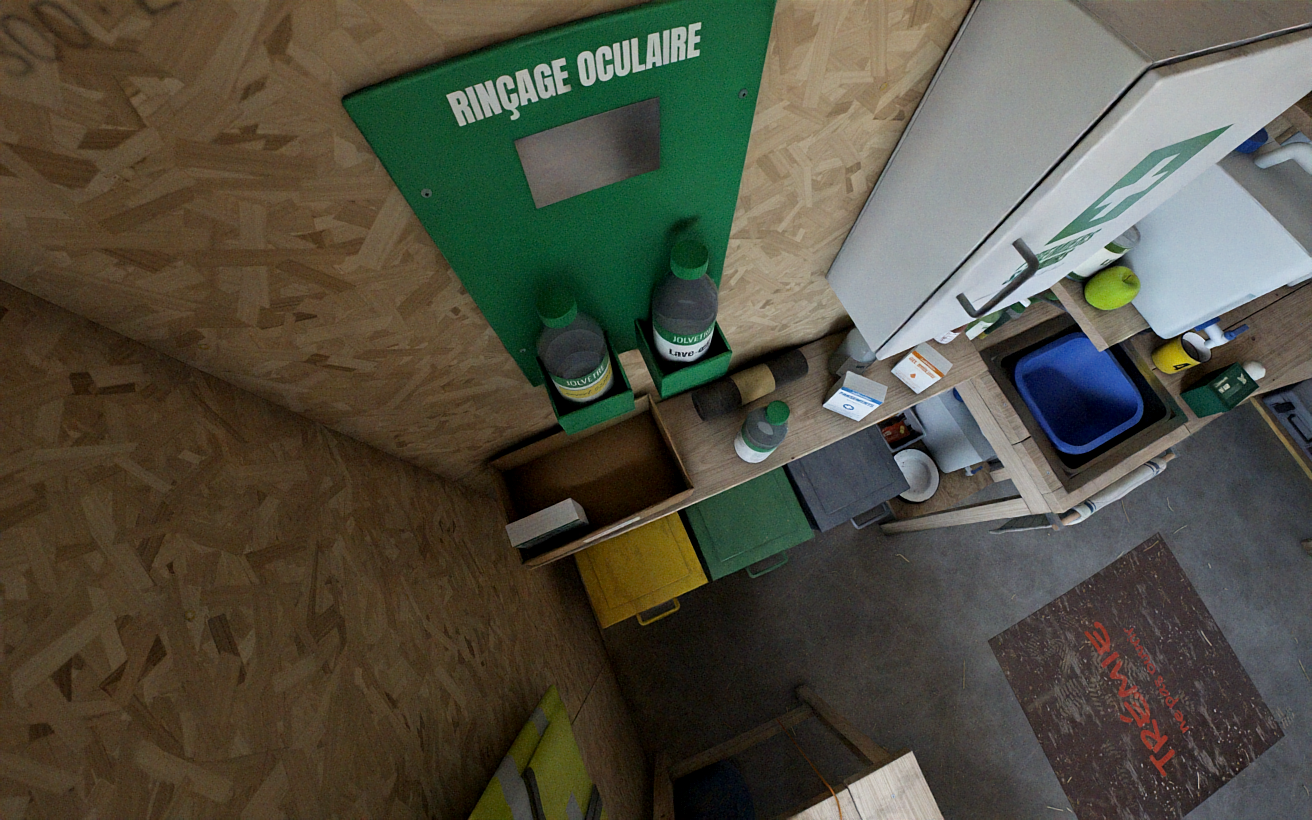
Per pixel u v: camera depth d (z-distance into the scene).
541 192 0.307
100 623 0.201
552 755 0.557
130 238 0.220
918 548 1.666
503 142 0.262
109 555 0.217
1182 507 1.657
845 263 0.575
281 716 0.283
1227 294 0.598
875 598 1.613
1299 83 0.283
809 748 1.452
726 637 1.592
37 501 0.192
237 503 0.321
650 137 0.299
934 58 0.330
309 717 0.305
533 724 0.577
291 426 0.420
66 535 0.200
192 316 0.282
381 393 0.468
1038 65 0.269
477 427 0.643
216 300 0.280
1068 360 1.092
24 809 0.146
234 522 0.312
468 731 0.509
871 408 0.755
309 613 0.350
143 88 0.169
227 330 0.307
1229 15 0.234
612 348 0.513
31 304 0.217
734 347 0.754
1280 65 0.244
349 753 0.326
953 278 0.415
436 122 0.234
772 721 1.358
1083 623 1.532
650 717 1.509
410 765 0.387
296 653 0.320
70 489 0.209
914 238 0.444
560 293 0.370
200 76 0.175
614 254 0.403
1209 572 1.563
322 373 0.398
